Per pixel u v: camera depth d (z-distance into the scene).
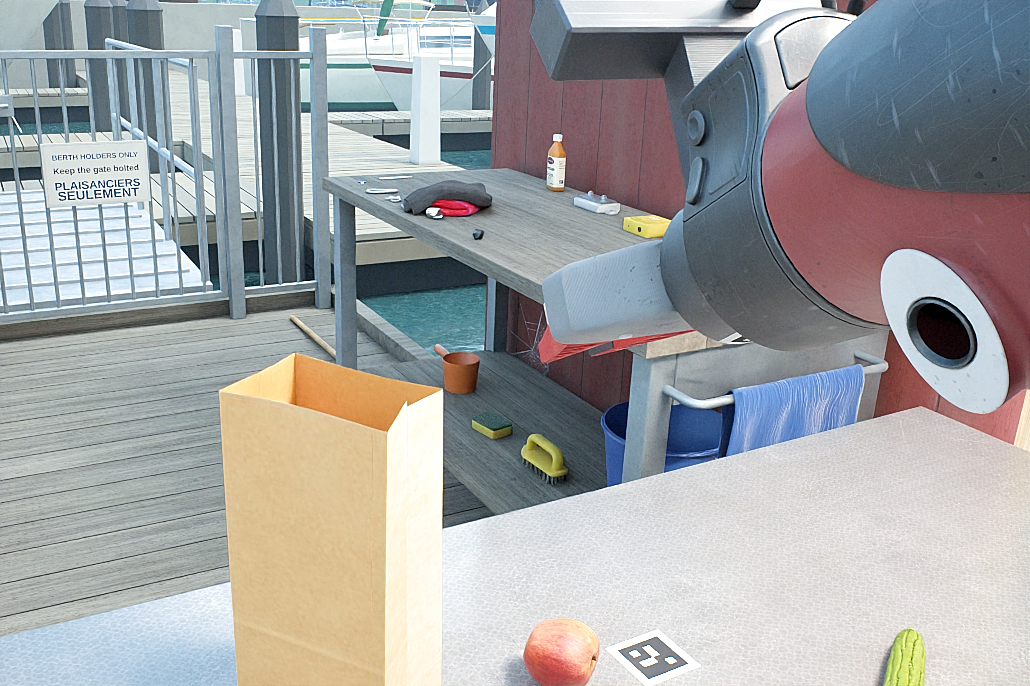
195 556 2.417
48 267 4.438
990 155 0.198
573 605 1.038
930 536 1.207
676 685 0.918
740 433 1.499
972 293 0.223
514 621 1.007
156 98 4.768
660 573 1.105
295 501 0.752
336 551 0.745
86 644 0.936
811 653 0.972
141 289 4.177
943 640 0.999
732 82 0.305
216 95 3.901
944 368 0.241
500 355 3.033
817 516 1.247
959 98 0.200
